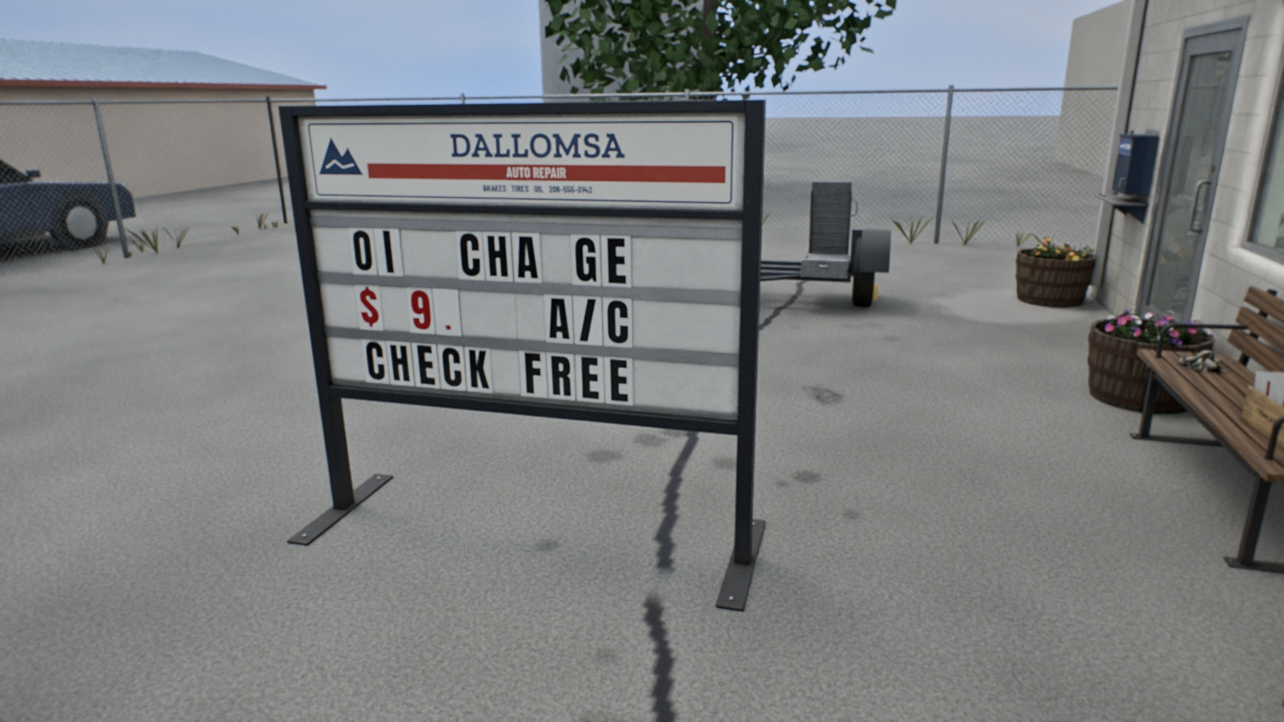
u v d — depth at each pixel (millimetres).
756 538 3355
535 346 3164
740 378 2951
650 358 3048
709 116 2743
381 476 3959
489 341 3213
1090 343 4829
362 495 3770
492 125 2959
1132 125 6513
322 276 3336
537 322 3140
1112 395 4716
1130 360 4574
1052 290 6895
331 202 3199
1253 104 4468
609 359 3097
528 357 3193
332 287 3347
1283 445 3075
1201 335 4721
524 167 2972
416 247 3188
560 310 3094
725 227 2837
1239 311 4133
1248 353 3957
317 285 3349
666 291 2955
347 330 3379
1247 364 4331
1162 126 5840
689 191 2834
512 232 3052
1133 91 6547
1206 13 5196
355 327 3373
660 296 2967
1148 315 4793
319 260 3326
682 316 2974
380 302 3303
